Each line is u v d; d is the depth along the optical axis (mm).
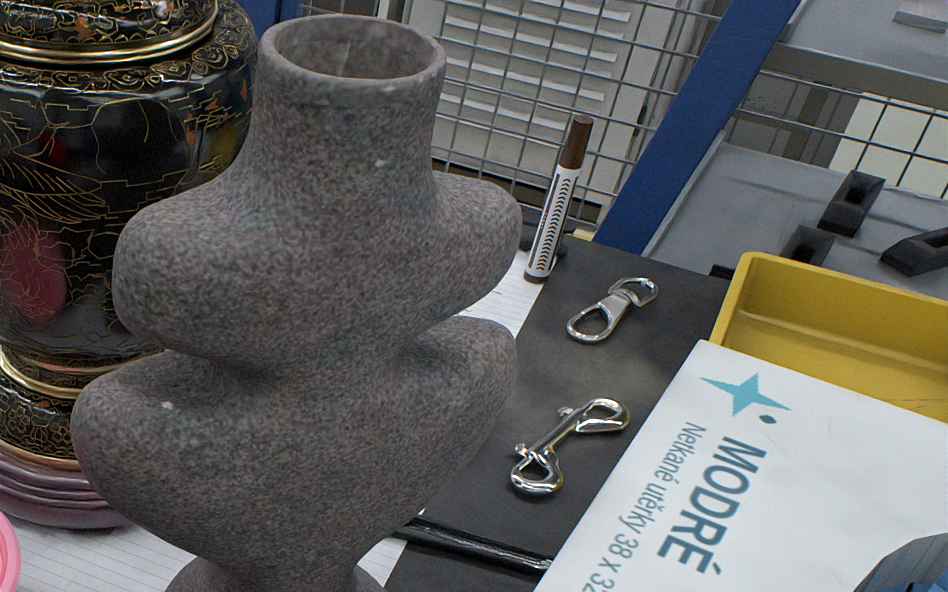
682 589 448
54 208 504
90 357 582
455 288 433
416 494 503
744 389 542
